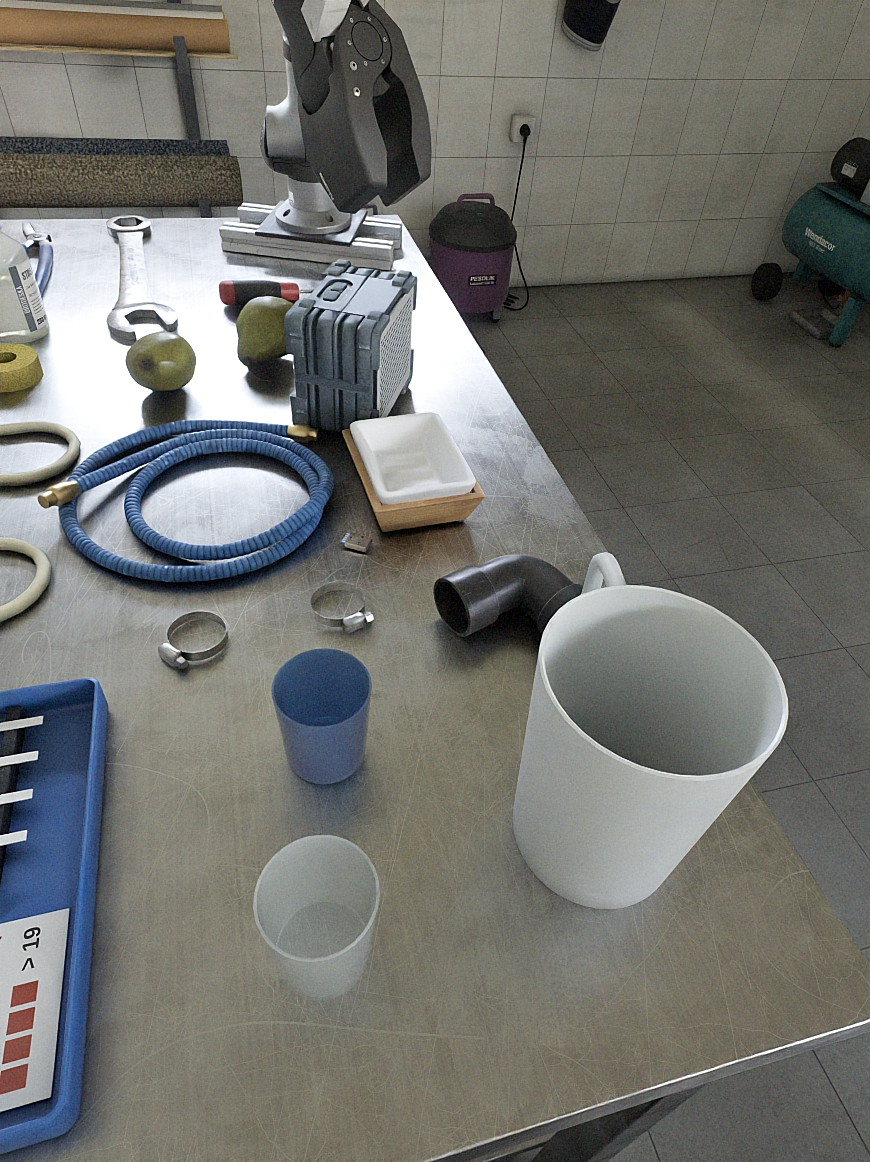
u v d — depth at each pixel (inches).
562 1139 31.81
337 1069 14.09
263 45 94.52
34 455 27.04
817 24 109.97
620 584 15.65
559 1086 14.13
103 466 26.85
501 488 27.49
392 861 17.00
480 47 100.67
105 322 34.65
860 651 70.16
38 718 18.37
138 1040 14.23
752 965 15.93
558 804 14.37
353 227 41.58
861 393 106.38
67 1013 13.53
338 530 25.18
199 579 22.68
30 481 25.67
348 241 40.06
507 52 101.89
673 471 89.55
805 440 96.45
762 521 83.57
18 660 20.41
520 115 107.15
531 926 16.18
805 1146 42.52
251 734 19.18
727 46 108.72
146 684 20.10
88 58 91.16
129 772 18.19
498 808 18.13
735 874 17.34
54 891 15.97
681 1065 14.52
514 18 99.46
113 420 28.98
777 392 105.15
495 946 15.83
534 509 26.71
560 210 118.70
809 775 59.96
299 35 22.93
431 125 105.54
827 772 60.28
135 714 19.40
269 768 18.51
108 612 21.86
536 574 21.75
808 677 67.41
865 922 51.78
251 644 21.33
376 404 27.76
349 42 22.33
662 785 12.26
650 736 17.71
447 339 35.78
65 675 20.15
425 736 19.47
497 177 112.71
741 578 76.45
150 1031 14.34
